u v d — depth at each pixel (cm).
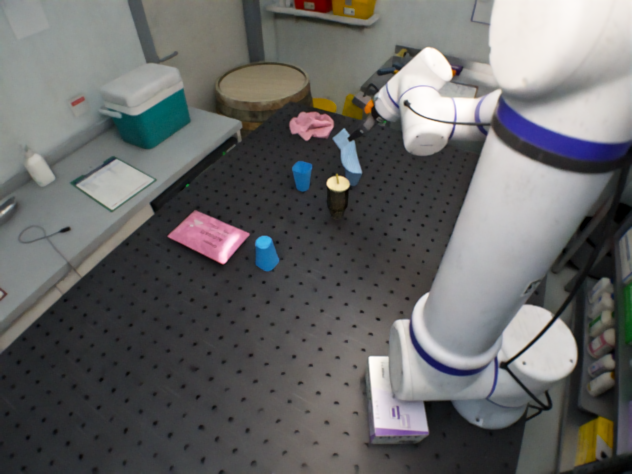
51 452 72.9
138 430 77.2
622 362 123.5
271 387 84.5
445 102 78.3
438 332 54.2
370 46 238.1
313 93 288.0
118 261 111.0
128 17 159.0
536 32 24.2
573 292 42.4
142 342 92.3
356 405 81.4
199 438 76.4
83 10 139.1
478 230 39.6
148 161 149.7
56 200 133.7
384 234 118.9
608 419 139.6
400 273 107.1
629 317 132.7
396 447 74.9
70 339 92.4
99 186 138.3
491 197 36.3
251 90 198.2
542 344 61.3
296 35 259.5
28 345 90.8
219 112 203.5
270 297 101.9
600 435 125.8
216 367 87.8
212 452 74.5
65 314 97.7
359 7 206.6
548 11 22.6
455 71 203.6
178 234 112.5
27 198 134.9
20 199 134.6
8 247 117.0
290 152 150.0
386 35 227.5
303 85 198.7
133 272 108.1
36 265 111.6
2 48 117.7
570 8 20.7
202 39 216.3
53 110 144.9
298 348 91.3
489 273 41.1
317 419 79.4
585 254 209.0
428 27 211.2
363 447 75.1
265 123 166.4
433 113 76.9
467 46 207.3
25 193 137.1
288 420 79.3
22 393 81.7
